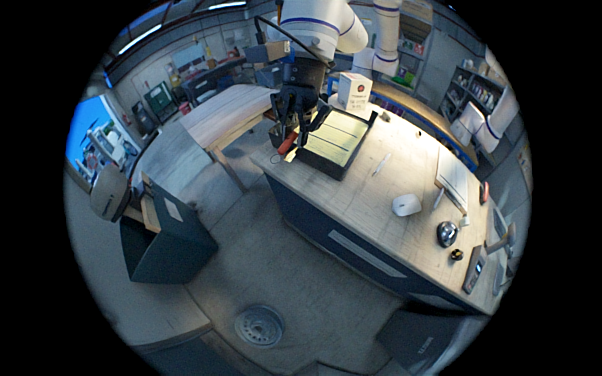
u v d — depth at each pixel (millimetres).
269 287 989
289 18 101
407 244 261
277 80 2263
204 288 940
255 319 752
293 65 161
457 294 137
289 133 290
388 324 655
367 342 614
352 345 624
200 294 899
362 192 343
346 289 946
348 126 474
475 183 320
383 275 557
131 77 1106
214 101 1171
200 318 689
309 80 176
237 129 959
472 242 204
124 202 384
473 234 216
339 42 186
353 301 879
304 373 423
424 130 2042
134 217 510
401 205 293
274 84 2285
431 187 335
